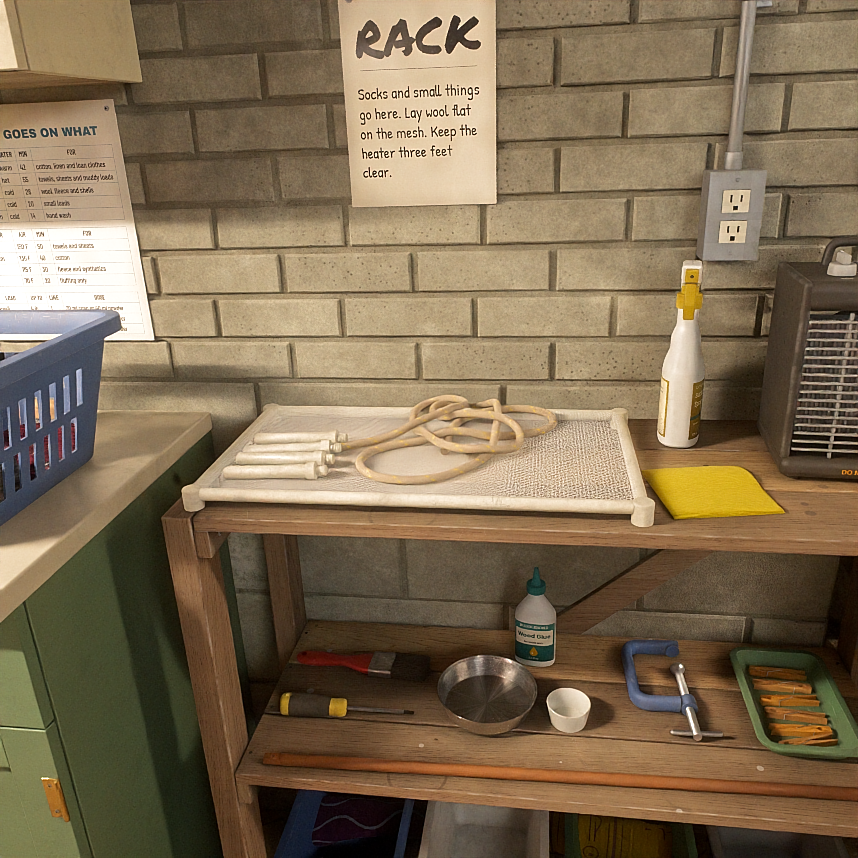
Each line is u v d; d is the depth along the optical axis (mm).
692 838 1224
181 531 926
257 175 1126
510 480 925
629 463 956
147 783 1092
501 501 875
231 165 1126
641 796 1000
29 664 835
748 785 992
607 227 1083
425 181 1091
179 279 1200
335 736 1120
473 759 1069
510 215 1095
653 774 1033
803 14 963
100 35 991
